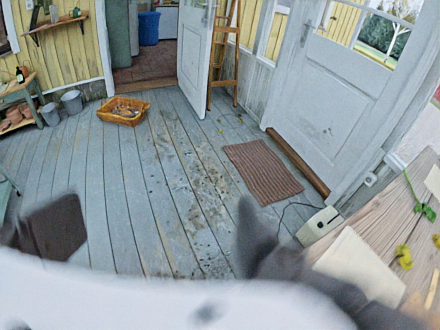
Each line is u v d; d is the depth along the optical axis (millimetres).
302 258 54
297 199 1347
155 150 1456
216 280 901
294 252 56
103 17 1305
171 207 1150
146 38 3406
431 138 3031
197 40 1433
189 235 1049
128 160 1342
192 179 1325
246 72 1864
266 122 1781
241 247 80
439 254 249
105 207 1054
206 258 975
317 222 989
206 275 911
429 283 207
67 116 1591
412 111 693
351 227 277
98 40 1442
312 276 50
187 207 1171
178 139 1583
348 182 1138
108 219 1007
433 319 138
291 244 59
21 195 921
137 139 1509
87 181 1147
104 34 1434
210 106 2020
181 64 1991
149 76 2399
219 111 1975
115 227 985
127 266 855
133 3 2267
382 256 244
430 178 426
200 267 935
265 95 1708
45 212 57
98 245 887
